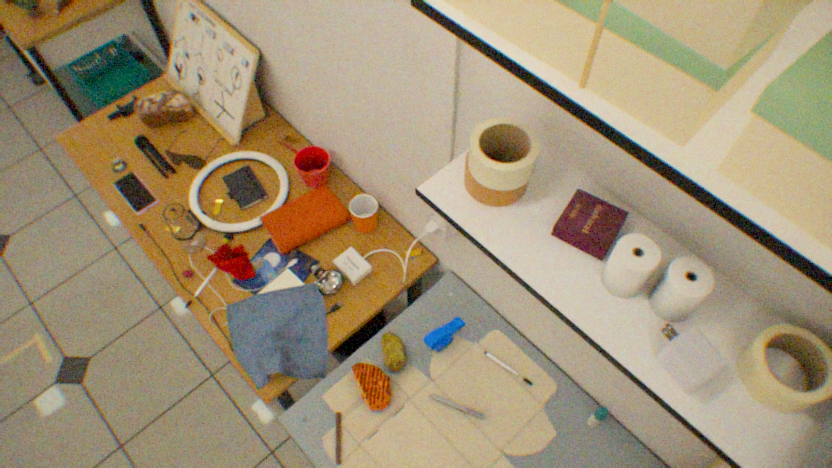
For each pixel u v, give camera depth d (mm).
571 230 876
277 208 1724
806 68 437
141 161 1865
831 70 436
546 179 959
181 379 2307
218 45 1821
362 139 1572
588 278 862
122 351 2370
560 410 1435
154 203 1770
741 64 466
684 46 458
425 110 1230
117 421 2221
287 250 1648
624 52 507
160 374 2318
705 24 426
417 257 1668
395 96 1291
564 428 1412
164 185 1813
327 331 1551
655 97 513
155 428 2206
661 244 892
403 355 1471
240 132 1863
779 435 740
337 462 1366
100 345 2385
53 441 2182
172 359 2351
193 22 1878
